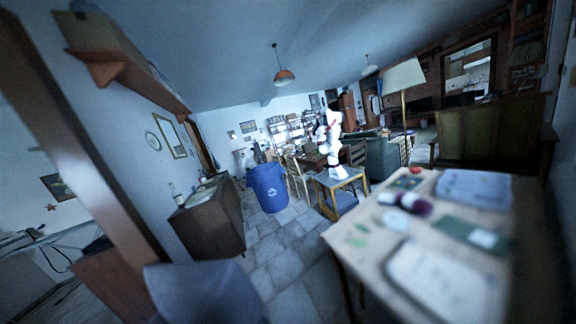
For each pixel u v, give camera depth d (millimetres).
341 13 1360
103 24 706
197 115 3756
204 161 4191
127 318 816
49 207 1530
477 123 1060
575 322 203
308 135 5327
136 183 803
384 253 407
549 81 1497
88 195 584
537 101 775
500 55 2730
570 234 278
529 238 314
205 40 1458
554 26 1384
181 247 974
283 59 2345
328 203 1451
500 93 2145
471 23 2900
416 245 373
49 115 510
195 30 1298
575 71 533
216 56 1774
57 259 1596
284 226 1625
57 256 1595
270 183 1852
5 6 457
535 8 1646
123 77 940
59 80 568
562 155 809
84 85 685
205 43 1499
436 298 260
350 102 6289
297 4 1362
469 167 1195
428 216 477
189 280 539
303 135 5563
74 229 1389
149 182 922
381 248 426
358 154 1484
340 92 6396
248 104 4415
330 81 4779
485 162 1162
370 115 6324
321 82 4583
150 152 1066
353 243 475
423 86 4086
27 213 1457
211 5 1115
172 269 604
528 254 288
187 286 525
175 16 1104
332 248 485
